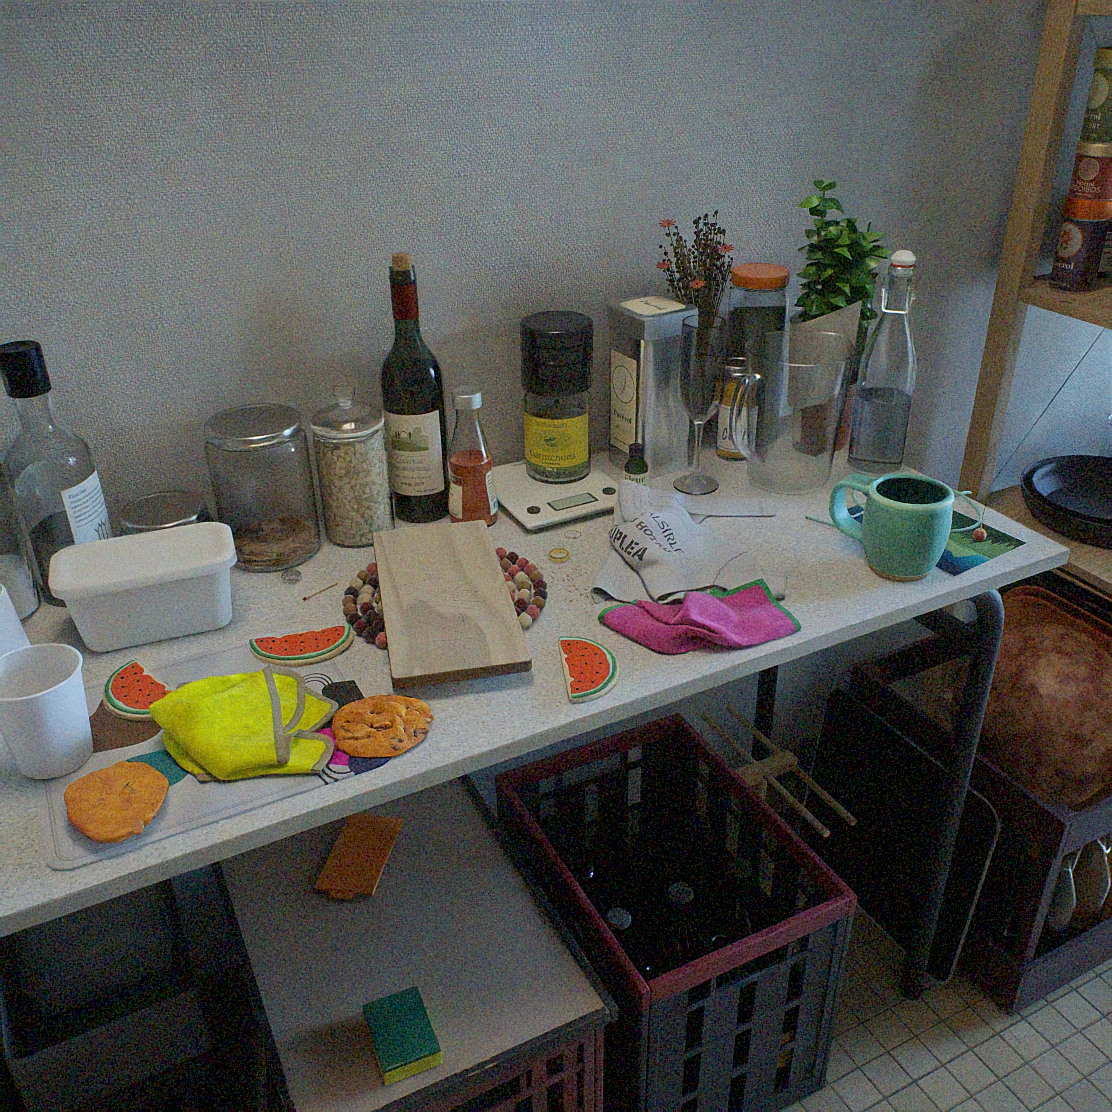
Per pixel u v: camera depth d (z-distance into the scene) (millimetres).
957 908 1545
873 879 1697
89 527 1105
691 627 1032
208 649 1063
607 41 1224
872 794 1666
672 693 1001
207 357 1169
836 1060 1494
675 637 1035
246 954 1145
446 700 984
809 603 1118
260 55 1064
